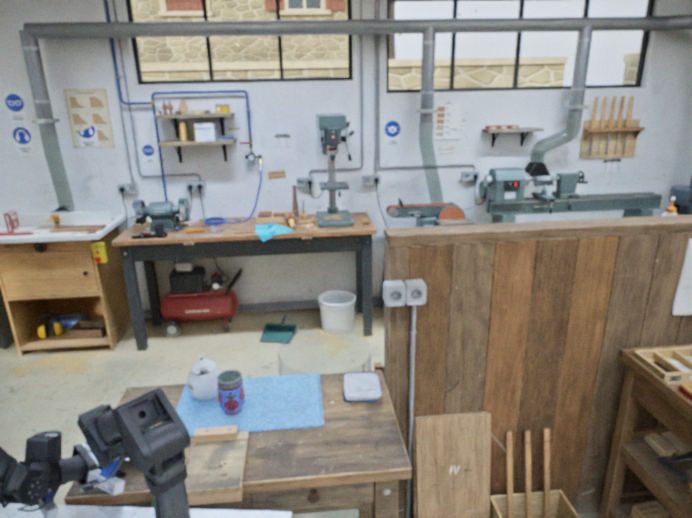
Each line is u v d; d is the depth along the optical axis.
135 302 3.474
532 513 2.027
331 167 3.664
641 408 1.982
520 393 1.906
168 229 3.497
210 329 3.903
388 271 1.708
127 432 0.858
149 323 4.031
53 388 3.153
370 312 3.669
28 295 3.417
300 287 4.186
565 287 1.776
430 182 4.005
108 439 1.001
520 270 1.738
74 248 3.344
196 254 3.418
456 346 1.811
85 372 3.330
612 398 1.952
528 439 1.951
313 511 1.384
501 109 3.873
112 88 3.566
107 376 3.276
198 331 3.875
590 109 3.939
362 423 1.500
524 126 3.932
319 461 1.349
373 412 1.550
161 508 0.891
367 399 1.593
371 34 3.614
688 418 1.551
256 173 3.852
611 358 1.892
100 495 1.252
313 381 1.717
